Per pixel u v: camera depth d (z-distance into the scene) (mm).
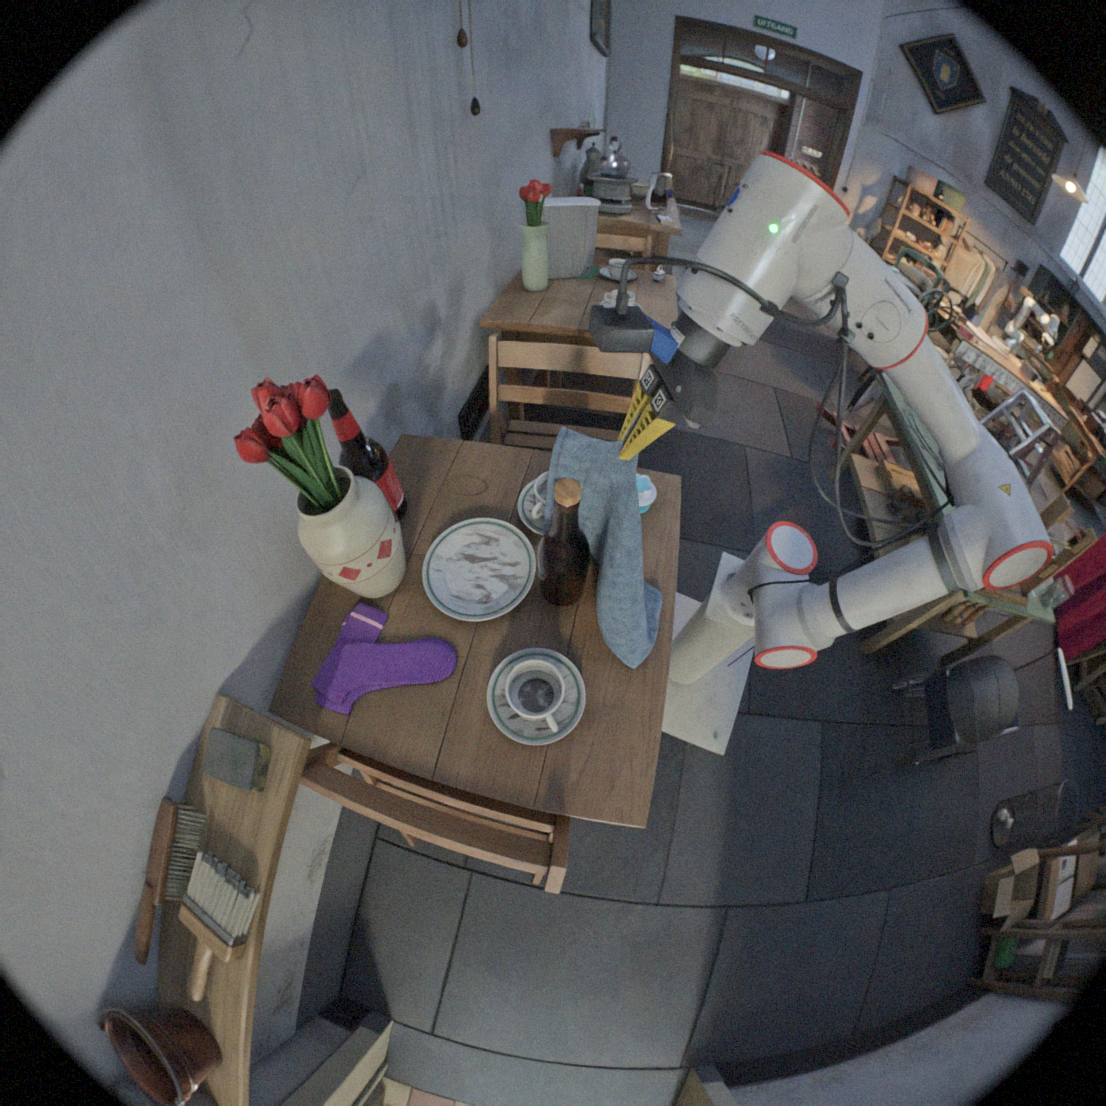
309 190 371
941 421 332
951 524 357
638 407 365
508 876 982
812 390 2195
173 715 359
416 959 816
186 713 383
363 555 512
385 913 891
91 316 168
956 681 821
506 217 1114
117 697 271
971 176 1287
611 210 1551
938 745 856
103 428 227
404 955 819
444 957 828
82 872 153
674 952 833
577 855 1018
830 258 185
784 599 624
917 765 1052
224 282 318
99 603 251
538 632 614
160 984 176
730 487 1730
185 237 234
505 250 1203
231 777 356
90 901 145
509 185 1041
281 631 591
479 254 1015
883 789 1030
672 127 2357
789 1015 630
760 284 216
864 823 978
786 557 663
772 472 1788
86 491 221
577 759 518
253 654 524
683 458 1814
